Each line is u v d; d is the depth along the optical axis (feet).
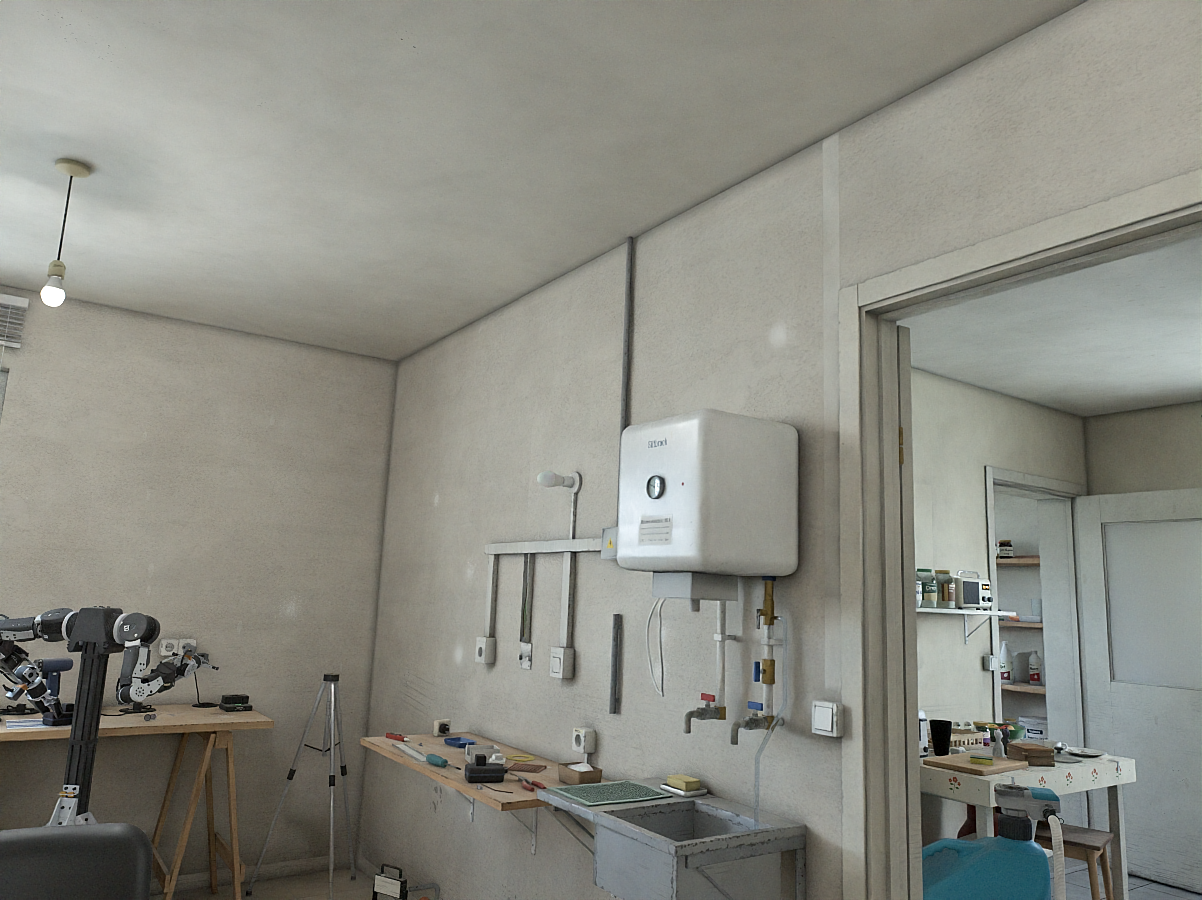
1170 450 15.936
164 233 9.992
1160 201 5.026
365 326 13.247
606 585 9.152
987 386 15.246
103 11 6.103
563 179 8.291
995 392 15.601
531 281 11.040
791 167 7.662
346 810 13.146
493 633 11.042
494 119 7.288
